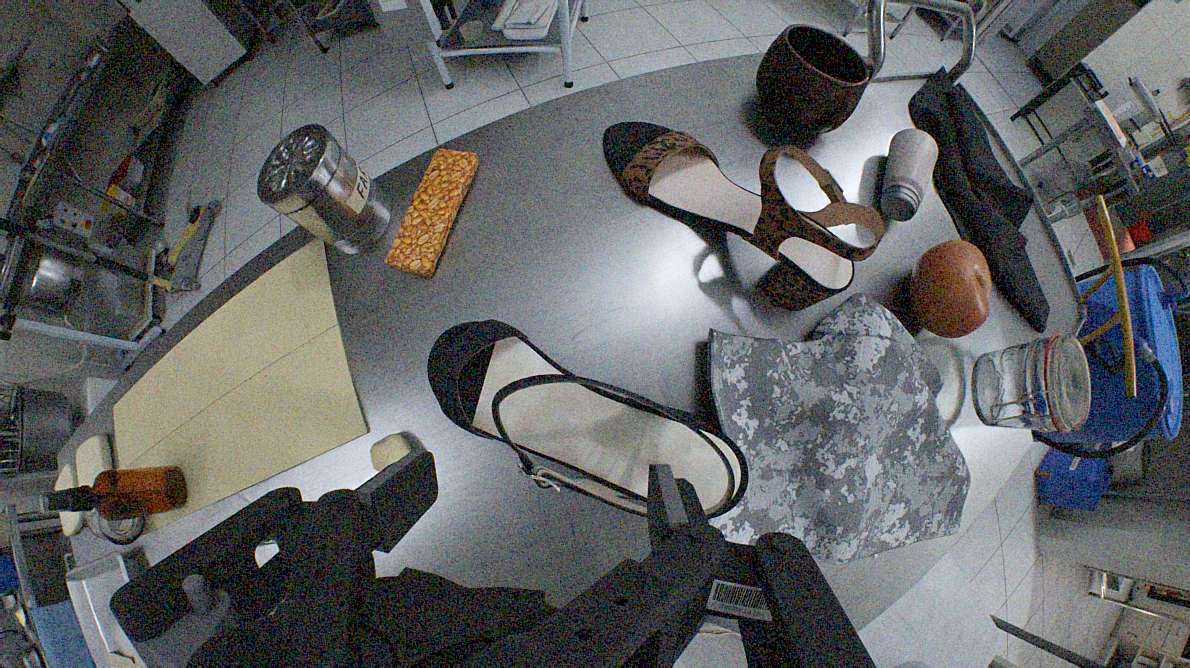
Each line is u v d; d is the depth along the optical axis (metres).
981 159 0.315
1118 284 0.252
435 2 1.091
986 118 0.354
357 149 1.334
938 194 0.326
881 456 0.218
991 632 0.232
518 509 0.233
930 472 0.214
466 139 0.293
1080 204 0.589
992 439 0.228
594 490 0.157
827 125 0.253
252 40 1.692
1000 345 0.247
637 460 0.187
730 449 0.177
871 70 0.230
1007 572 0.874
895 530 0.211
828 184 0.195
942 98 0.362
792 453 0.229
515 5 1.208
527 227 0.273
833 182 0.189
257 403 0.246
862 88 0.214
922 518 0.214
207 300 0.271
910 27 1.599
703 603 0.064
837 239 0.168
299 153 0.184
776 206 0.188
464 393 0.239
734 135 0.290
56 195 0.695
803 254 0.214
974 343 0.248
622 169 0.273
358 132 1.356
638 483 0.183
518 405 0.235
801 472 0.225
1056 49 1.235
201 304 0.270
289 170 0.181
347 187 0.214
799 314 0.257
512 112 1.339
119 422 0.240
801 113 0.251
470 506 0.233
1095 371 0.369
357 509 0.075
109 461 0.225
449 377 0.224
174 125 1.555
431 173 0.269
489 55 1.426
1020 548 0.892
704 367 0.250
